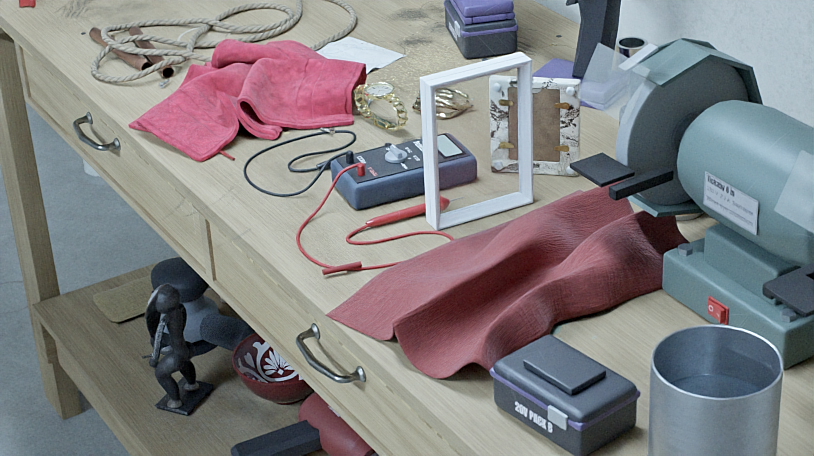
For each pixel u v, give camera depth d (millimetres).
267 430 2485
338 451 2362
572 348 1428
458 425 1418
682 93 1551
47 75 2334
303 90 1947
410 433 1605
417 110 1947
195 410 2538
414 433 1597
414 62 2077
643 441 1387
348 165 1775
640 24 2051
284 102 1953
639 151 1553
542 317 1512
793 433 1386
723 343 1298
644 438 1390
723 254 1515
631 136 1539
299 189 1802
